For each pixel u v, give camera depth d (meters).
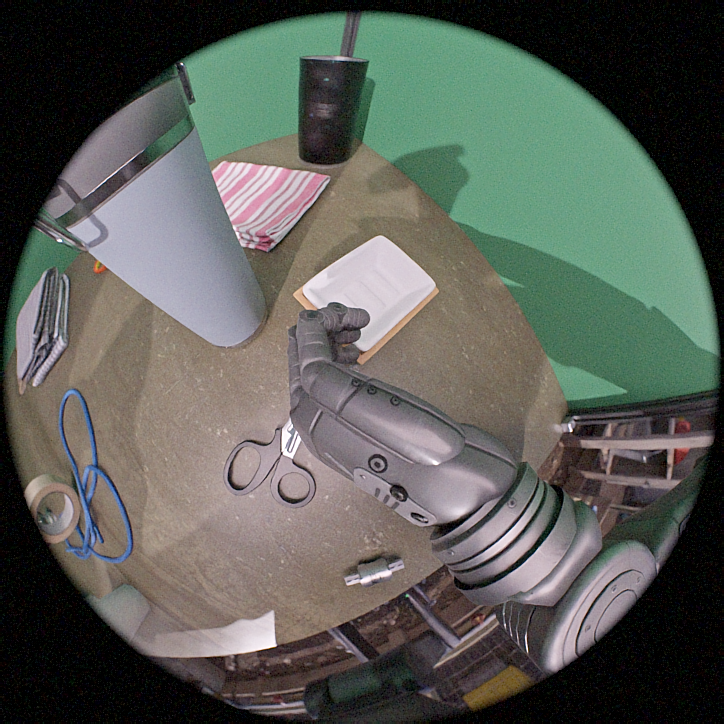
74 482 0.136
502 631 0.800
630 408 0.166
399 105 0.210
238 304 0.159
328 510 0.209
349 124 0.223
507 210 0.223
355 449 0.086
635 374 0.156
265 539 0.191
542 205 0.176
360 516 0.213
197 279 0.105
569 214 0.153
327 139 0.240
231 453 0.196
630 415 0.166
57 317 0.146
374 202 0.294
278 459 0.212
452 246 0.300
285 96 0.214
